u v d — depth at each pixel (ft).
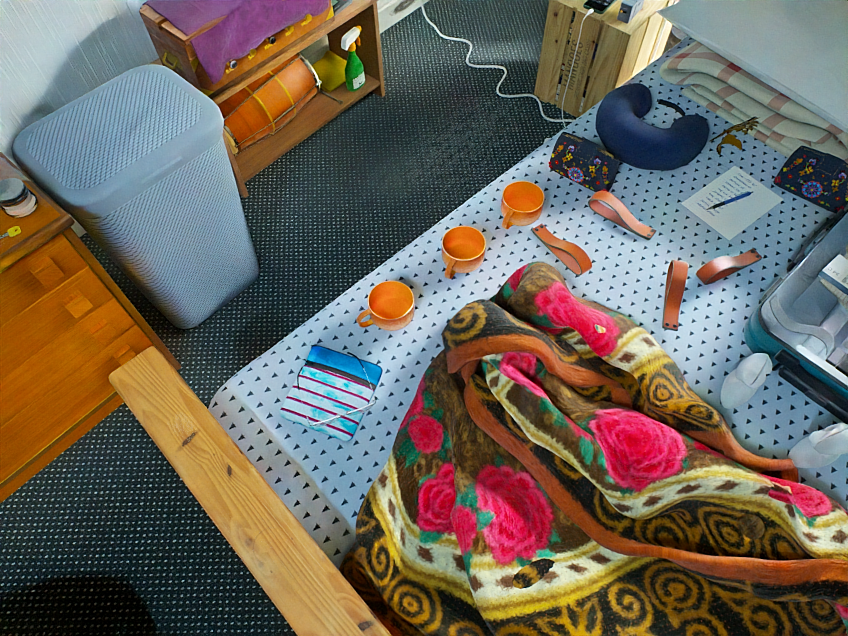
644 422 3.638
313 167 7.439
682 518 3.603
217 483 3.435
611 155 4.821
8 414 4.765
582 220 4.926
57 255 4.285
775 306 4.318
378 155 7.528
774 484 3.373
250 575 5.055
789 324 4.324
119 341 5.226
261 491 3.408
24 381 4.699
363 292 4.590
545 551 3.453
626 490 3.487
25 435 5.026
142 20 6.119
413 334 4.404
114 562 5.123
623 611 3.291
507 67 8.356
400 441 3.773
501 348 3.708
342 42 7.214
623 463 3.503
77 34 5.728
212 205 5.329
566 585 3.286
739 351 4.295
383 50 8.586
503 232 4.872
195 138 4.689
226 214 5.540
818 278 4.555
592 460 3.513
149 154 4.575
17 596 4.998
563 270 4.675
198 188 5.075
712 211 4.952
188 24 5.531
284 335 6.230
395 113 7.914
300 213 7.065
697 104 5.612
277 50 6.282
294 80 7.013
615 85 7.018
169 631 4.850
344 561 3.515
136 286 6.114
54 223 4.076
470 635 3.240
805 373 3.850
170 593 4.993
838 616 3.389
